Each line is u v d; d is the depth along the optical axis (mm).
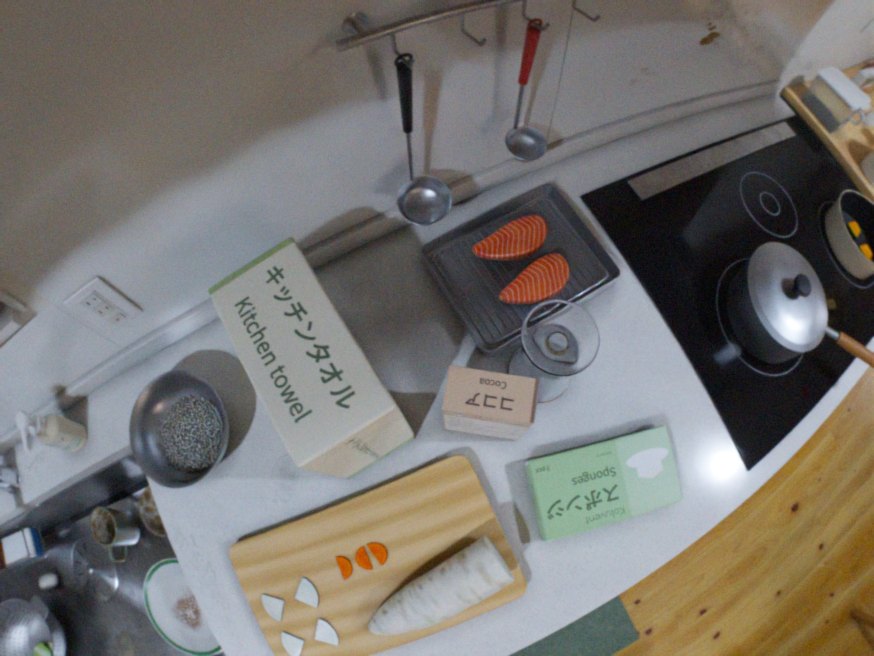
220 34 343
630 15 530
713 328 696
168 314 677
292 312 486
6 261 388
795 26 658
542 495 605
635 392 677
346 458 521
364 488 652
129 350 681
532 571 607
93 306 548
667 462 609
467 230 755
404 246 763
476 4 405
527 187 790
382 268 753
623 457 615
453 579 527
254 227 616
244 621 592
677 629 1265
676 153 810
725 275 723
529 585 601
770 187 781
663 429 623
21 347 515
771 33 655
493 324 716
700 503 620
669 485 599
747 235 746
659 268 731
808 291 571
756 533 1343
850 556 1253
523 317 717
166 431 667
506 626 584
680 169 785
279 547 606
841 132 851
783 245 641
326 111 501
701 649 1225
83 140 347
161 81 351
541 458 621
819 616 1196
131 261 538
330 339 475
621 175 794
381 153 610
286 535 611
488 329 697
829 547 1278
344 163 594
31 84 262
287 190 587
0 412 589
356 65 460
